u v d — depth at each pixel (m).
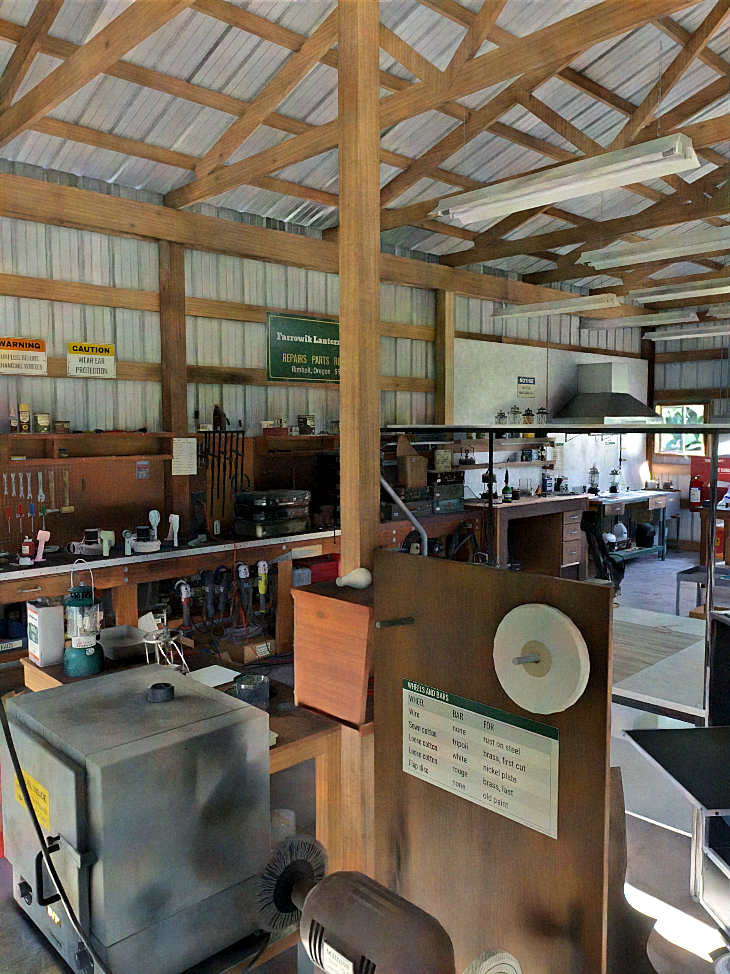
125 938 1.304
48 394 5.388
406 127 5.772
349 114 2.264
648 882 3.025
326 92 5.214
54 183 5.129
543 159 6.667
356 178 2.257
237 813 1.447
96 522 5.613
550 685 1.042
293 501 6.097
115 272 5.676
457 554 8.043
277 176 6.040
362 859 2.411
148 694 1.557
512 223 7.350
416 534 6.986
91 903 1.310
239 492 6.066
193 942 1.395
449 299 7.971
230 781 1.432
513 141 6.118
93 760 1.279
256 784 1.474
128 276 5.747
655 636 3.804
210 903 1.416
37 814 1.412
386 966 0.964
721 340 10.443
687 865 3.140
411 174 6.130
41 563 4.854
